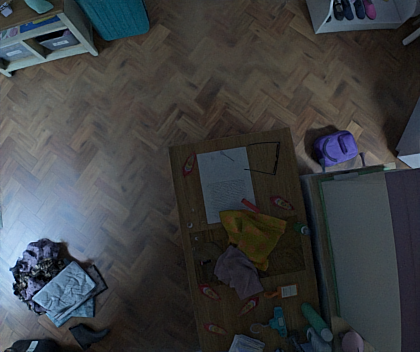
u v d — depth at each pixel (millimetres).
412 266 548
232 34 1851
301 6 1864
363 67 1841
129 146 1811
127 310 1755
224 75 1836
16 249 1774
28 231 1781
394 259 612
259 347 959
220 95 1829
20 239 1778
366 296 764
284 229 1048
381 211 647
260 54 1844
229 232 1042
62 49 1746
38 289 1587
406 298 561
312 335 939
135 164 1805
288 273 1042
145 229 1783
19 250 1774
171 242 1779
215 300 1036
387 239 634
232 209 1054
